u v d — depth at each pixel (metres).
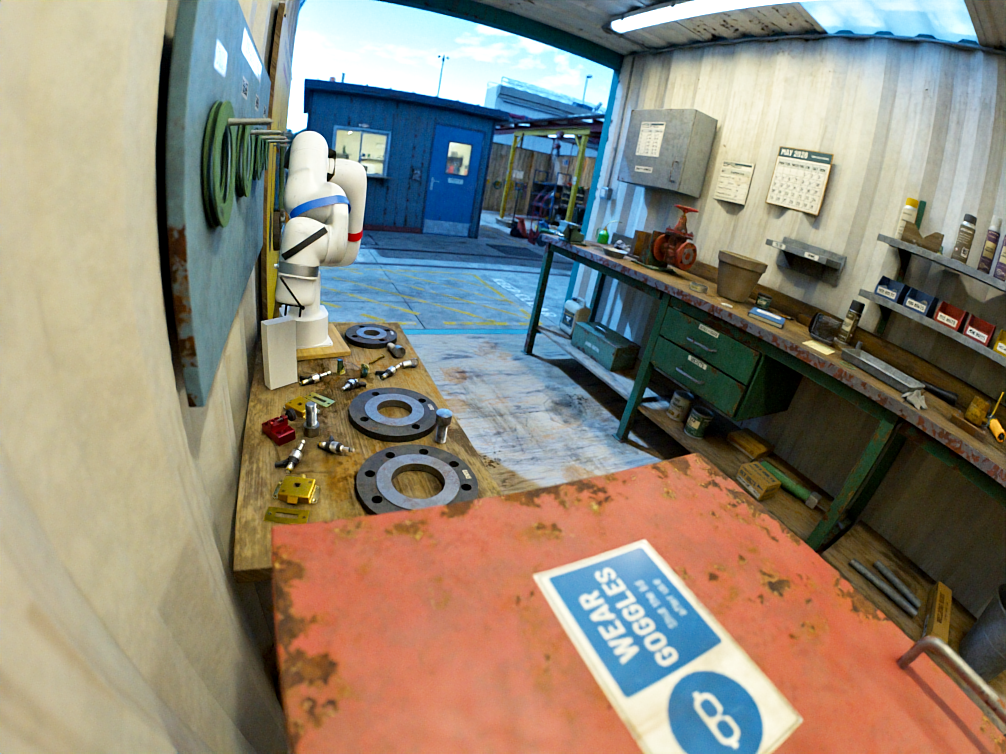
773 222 1.920
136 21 0.174
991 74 0.725
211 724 0.339
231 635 0.434
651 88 2.561
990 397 0.960
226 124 0.371
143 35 0.190
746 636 0.260
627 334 3.038
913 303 1.149
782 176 1.798
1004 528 0.868
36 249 0.159
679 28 1.989
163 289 0.401
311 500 0.609
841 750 0.162
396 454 0.726
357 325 1.237
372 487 0.641
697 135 2.104
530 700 0.214
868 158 1.370
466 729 0.194
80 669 0.118
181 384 0.471
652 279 1.947
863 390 1.074
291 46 1.807
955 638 0.804
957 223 1.052
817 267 1.618
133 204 0.235
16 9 0.087
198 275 0.364
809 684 0.216
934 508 1.182
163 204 0.380
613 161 2.958
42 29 0.112
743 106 1.945
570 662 0.240
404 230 7.652
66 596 0.146
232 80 0.426
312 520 0.576
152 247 0.282
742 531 0.372
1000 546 0.865
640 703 0.214
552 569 0.313
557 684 0.225
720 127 2.129
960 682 0.641
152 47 0.211
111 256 0.219
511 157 11.029
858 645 0.240
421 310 3.722
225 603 0.440
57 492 0.176
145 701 0.188
